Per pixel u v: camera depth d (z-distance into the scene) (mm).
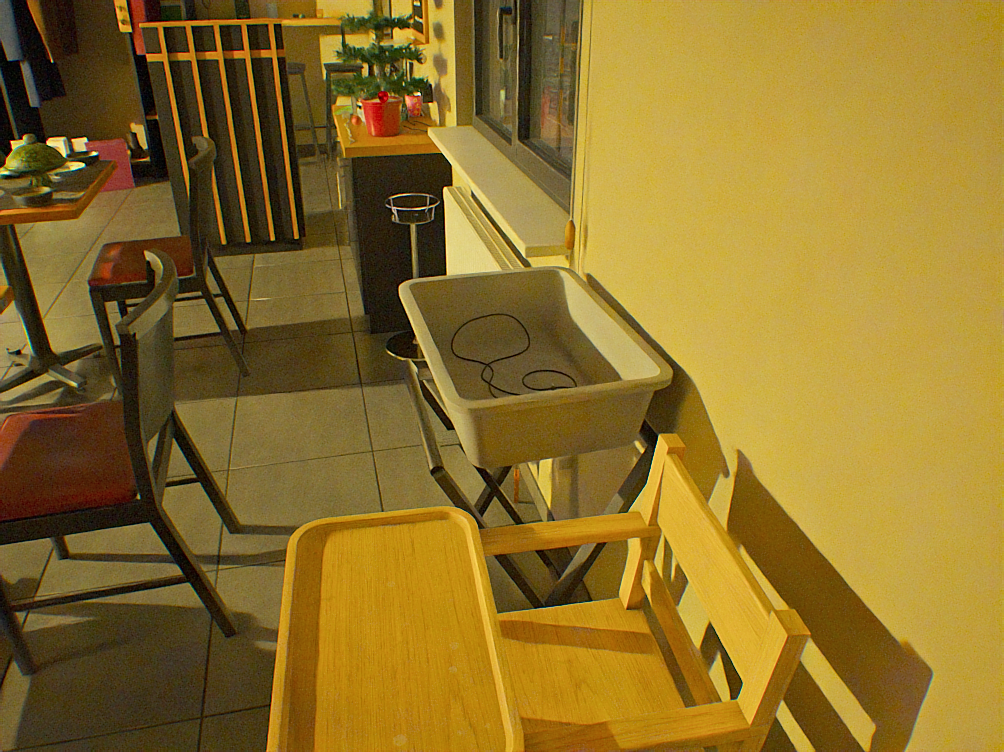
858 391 817
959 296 668
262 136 3917
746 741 830
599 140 1475
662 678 1073
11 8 4936
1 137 5435
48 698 1666
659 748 802
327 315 3493
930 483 728
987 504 662
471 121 2901
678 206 1182
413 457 2506
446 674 858
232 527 2155
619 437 1257
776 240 936
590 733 810
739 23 957
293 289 3764
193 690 1695
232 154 3922
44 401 2801
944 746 742
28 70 5145
